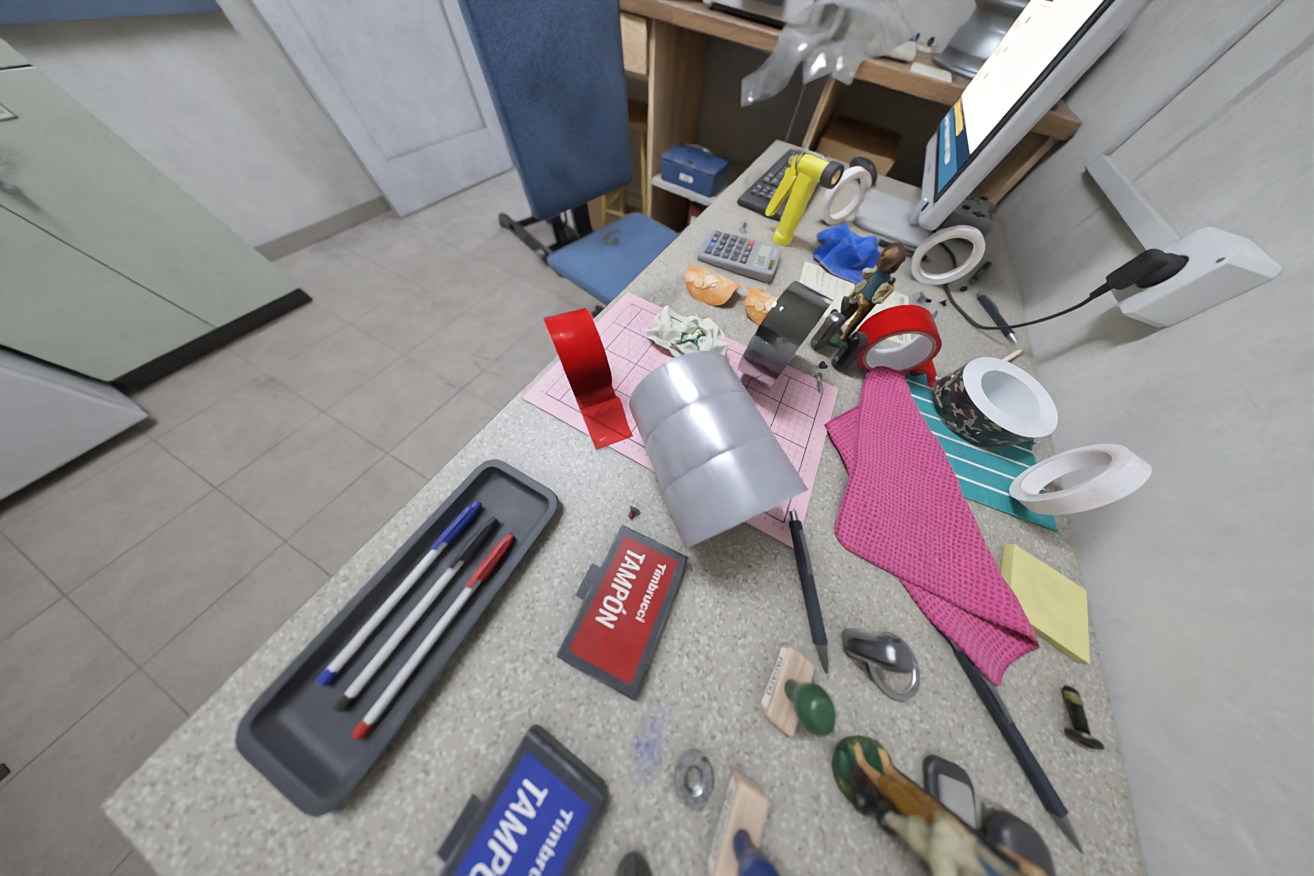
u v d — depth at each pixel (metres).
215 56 1.043
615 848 0.188
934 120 1.038
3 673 0.654
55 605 0.719
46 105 0.688
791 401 0.382
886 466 0.343
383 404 1.082
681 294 0.469
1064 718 0.249
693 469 0.212
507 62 0.603
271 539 0.839
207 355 1.097
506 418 0.328
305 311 1.248
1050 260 0.574
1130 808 0.225
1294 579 0.216
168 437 0.940
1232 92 0.411
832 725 0.182
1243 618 0.227
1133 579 0.288
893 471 0.342
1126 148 0.533
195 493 0.873
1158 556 0.281
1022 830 0.173
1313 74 0.339
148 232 0.867
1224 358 0.301
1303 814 0.179
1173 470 0.298
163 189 0.858
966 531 0.313
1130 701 0.257
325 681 0.202
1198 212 0.383
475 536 0.251
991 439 0.361
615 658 0.222
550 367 0.369
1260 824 0.189
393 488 0.944
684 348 0.390
